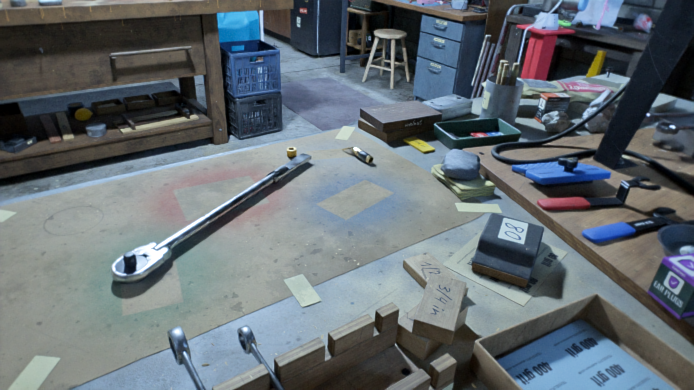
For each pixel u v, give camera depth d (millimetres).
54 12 2212
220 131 3024
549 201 684
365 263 582
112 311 494
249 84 3013
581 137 922
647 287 535
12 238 596
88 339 461
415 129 939
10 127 2679
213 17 2691
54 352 446
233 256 583
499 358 458
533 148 865
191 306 505
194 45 2724
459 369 449
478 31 3381
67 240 597
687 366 426
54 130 2706
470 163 751
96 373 427
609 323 491
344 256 592
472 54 3450
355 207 695
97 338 462
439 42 3491
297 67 4749
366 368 434
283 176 751
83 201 678
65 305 499
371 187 750
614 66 3130
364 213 682
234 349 458
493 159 817
